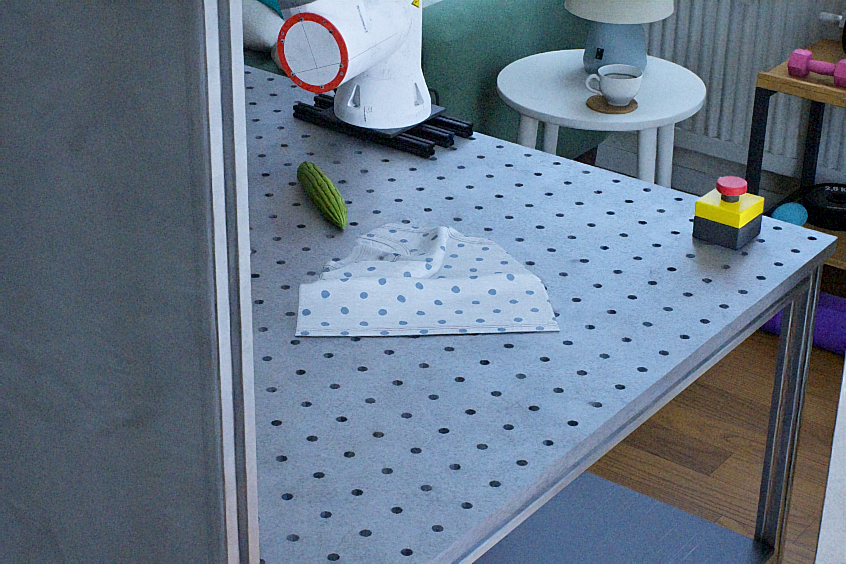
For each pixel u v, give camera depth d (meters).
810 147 3.798
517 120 3.692
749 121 3.920
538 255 2.234
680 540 2.504
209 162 1.208
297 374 1.960
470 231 2.296
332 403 1.893
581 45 3.828
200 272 1.245
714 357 2.097
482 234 2.288
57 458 1.450
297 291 2.132
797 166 3.886
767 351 3.486
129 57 1.209
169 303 1.282
